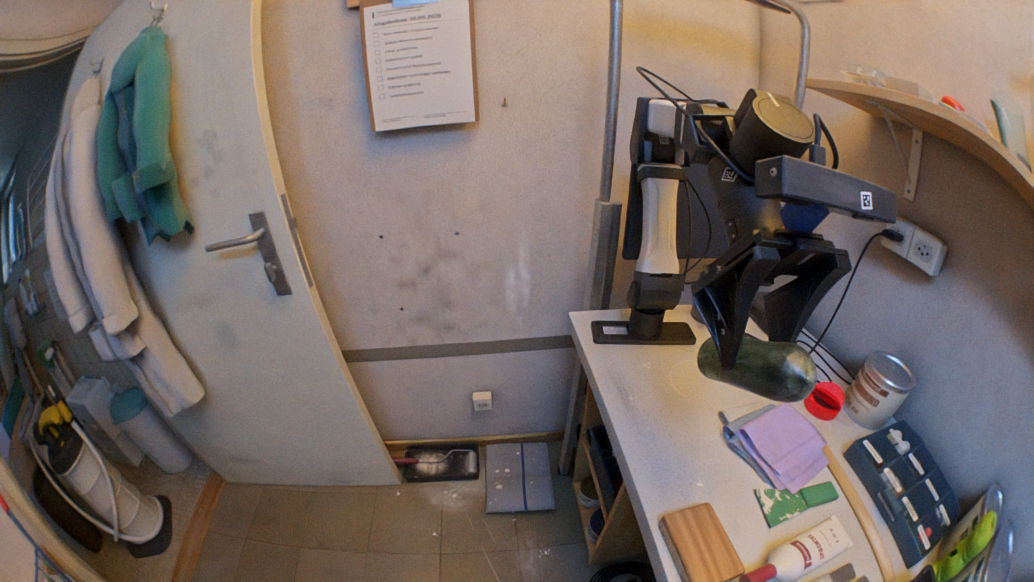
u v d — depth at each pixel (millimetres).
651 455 441
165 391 688
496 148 749
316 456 1070
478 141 736
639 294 582
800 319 256
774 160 168
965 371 276
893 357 416
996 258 187
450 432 1326
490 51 615
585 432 992
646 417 499
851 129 446
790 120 198
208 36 352
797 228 217
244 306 713
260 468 1096
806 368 217
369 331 1016
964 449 250
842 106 445
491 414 1280
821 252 215
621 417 502
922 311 376
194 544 874
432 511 1132
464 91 631
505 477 1220
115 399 951
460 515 1121
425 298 969
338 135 687
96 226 386
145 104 313
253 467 1090
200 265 633
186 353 761
